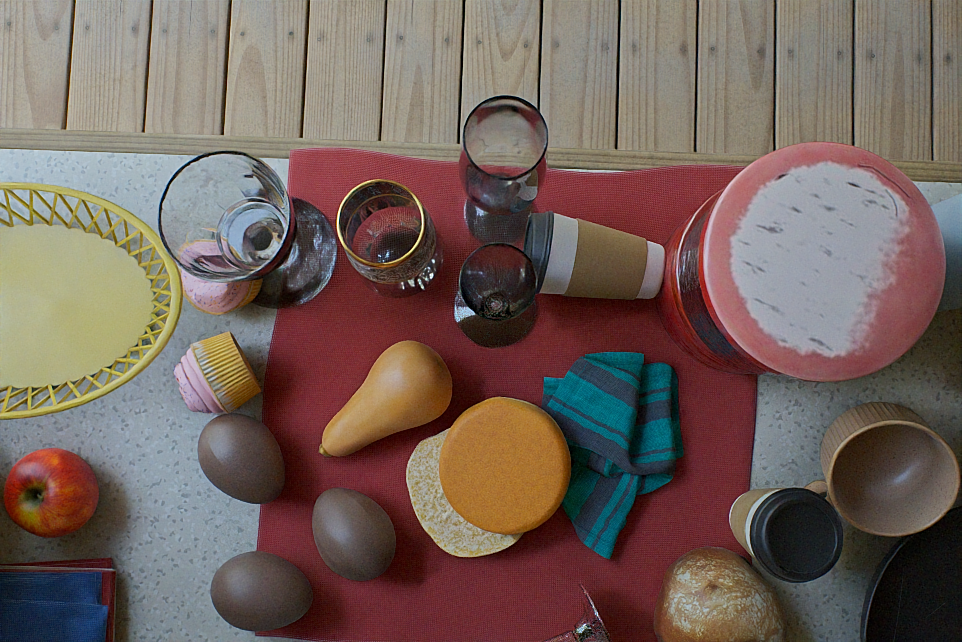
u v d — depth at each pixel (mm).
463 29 1895
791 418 766
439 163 783
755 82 1722
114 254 774
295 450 764
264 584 699
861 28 1730
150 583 756
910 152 1711
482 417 712
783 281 573
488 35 1730
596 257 715
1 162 784
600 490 741
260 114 1719
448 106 1719
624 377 747
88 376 759
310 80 1723
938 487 705
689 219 692
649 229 779
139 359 771
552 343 771
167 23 1733
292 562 756
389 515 760
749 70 1724
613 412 739
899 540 740
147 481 763
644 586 755
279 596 700
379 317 773
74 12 1747
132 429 766
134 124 1717
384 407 709
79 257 774
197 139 786
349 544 698
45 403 768
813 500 655
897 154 1711
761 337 574
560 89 1721
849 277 573
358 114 1718
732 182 586
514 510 710
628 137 1714
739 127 1716
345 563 700
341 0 1736
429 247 668
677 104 1719
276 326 772
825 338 572
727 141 1713
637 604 753
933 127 1720
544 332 772
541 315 773
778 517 655
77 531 759
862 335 572
